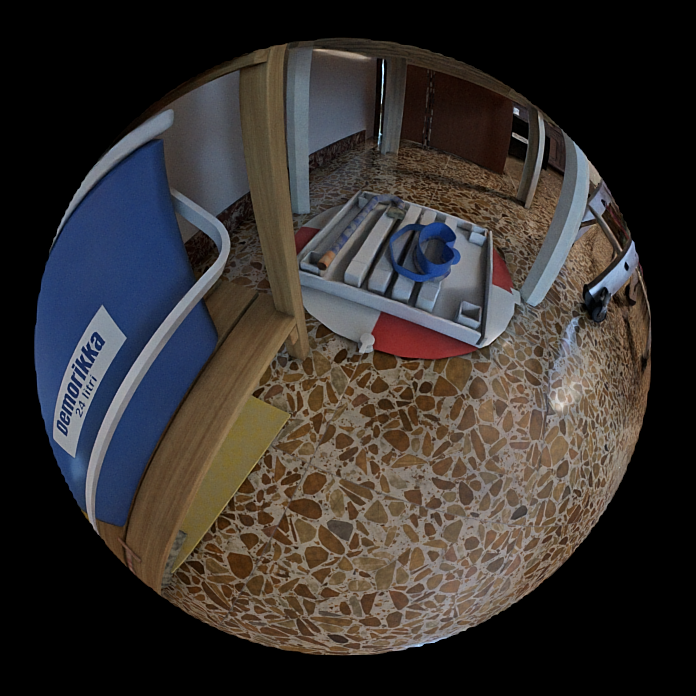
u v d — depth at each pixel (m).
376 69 0.880
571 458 0.376
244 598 0.257
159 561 0.185
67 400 0.123
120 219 0.139
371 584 0.291
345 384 0.477
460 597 0.252
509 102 0.633
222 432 0.302
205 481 0.367
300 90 0.419
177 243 0.224
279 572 0.299
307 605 0.263
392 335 0.518
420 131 1.241
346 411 0.451
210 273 0.224
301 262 0.561
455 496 0.370
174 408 0.305
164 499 0.245
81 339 0.138
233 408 0.319
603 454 0.357
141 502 0.234
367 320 0.538
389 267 0.557
